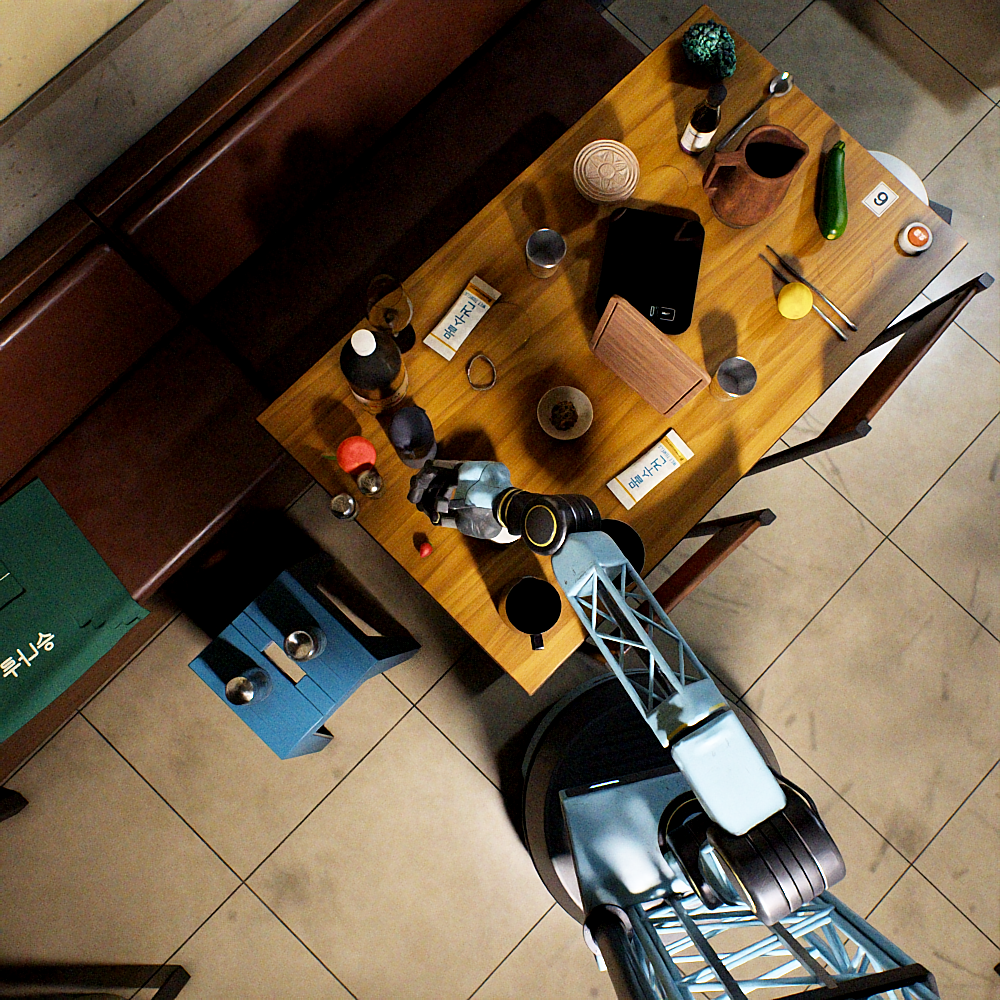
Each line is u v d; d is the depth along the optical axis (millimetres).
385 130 1742
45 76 1124
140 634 2014
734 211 1476
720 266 1541
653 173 1561
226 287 1782
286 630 1664
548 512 1053
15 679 1652
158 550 1699
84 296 1386
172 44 1248
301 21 1380
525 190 1546
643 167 1561
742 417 1504
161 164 1345
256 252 1789
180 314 1740
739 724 918
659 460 1474
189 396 1744
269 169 1523
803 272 1545
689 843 1338
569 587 1039
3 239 1282
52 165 1246
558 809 1802
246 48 1370
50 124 1186
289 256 1793
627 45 1889
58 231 1317
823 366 1522
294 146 1529
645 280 1512
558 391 1478
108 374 1627
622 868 1468
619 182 1487
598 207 1547
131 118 1297
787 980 1127
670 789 1489
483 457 1476
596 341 1444
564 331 1513
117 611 1675
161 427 1733
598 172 1491
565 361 1505
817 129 1585
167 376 1748
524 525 1086
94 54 1149
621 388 1502
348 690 1653
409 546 1450
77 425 1729
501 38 1882
